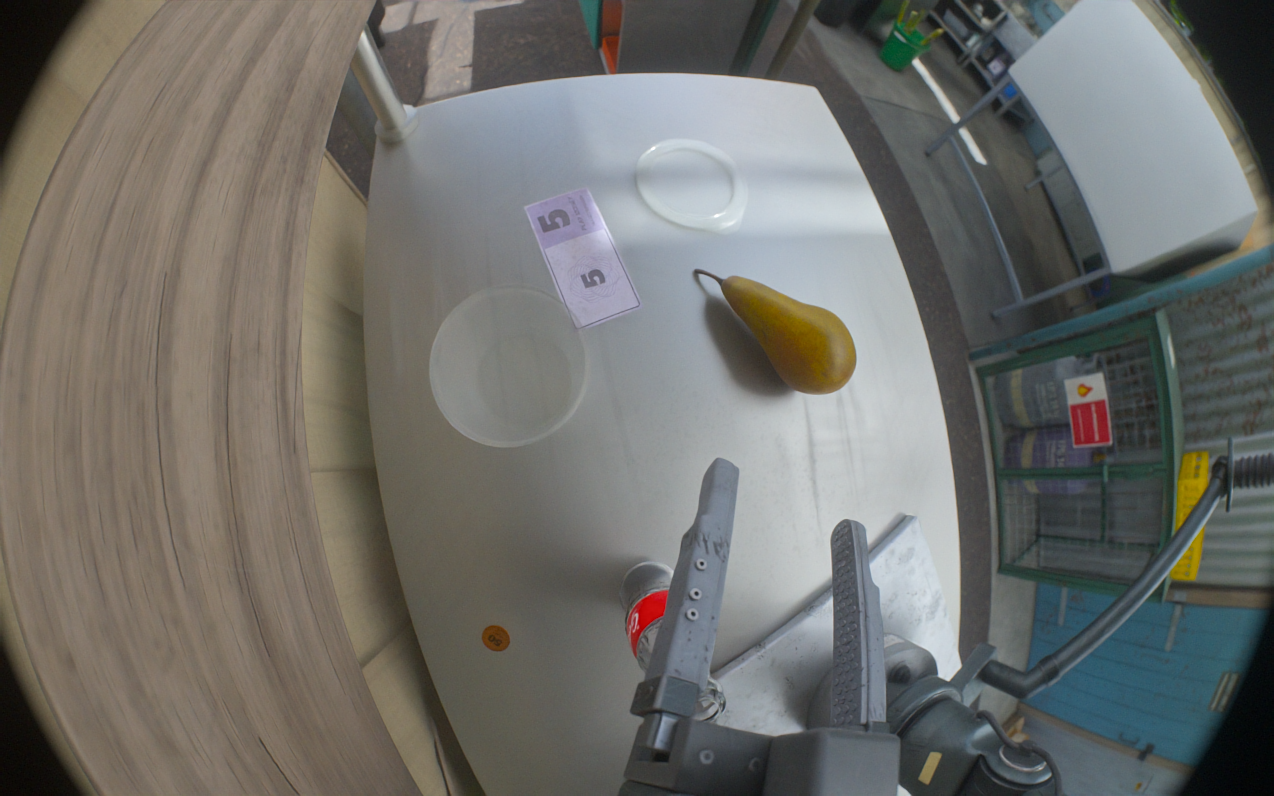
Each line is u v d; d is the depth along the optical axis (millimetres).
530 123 356
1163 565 103
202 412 77
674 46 1011
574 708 286
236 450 92
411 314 317
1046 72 626
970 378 1378
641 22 895
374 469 452
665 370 335
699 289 349
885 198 1448
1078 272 1753
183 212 64
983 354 1292
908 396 363
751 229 365
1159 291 413
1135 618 577
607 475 318
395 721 275
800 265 366
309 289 360
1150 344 498
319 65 129
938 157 1582
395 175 332
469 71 1307
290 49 98
